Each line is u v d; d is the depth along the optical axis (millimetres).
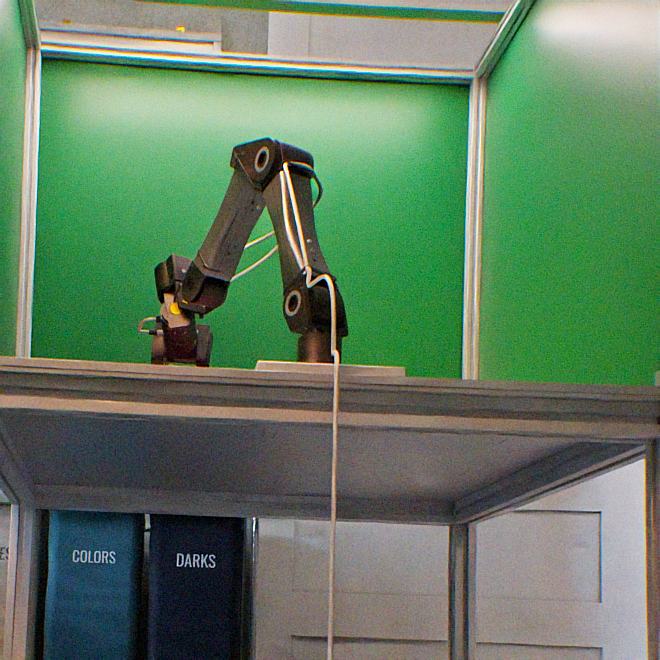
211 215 2521
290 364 1490
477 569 2993
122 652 2687
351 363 2506
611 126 1874
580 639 2965
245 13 3315
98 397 1478
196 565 2714
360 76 2565
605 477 3012
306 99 2564
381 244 2540
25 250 2461
